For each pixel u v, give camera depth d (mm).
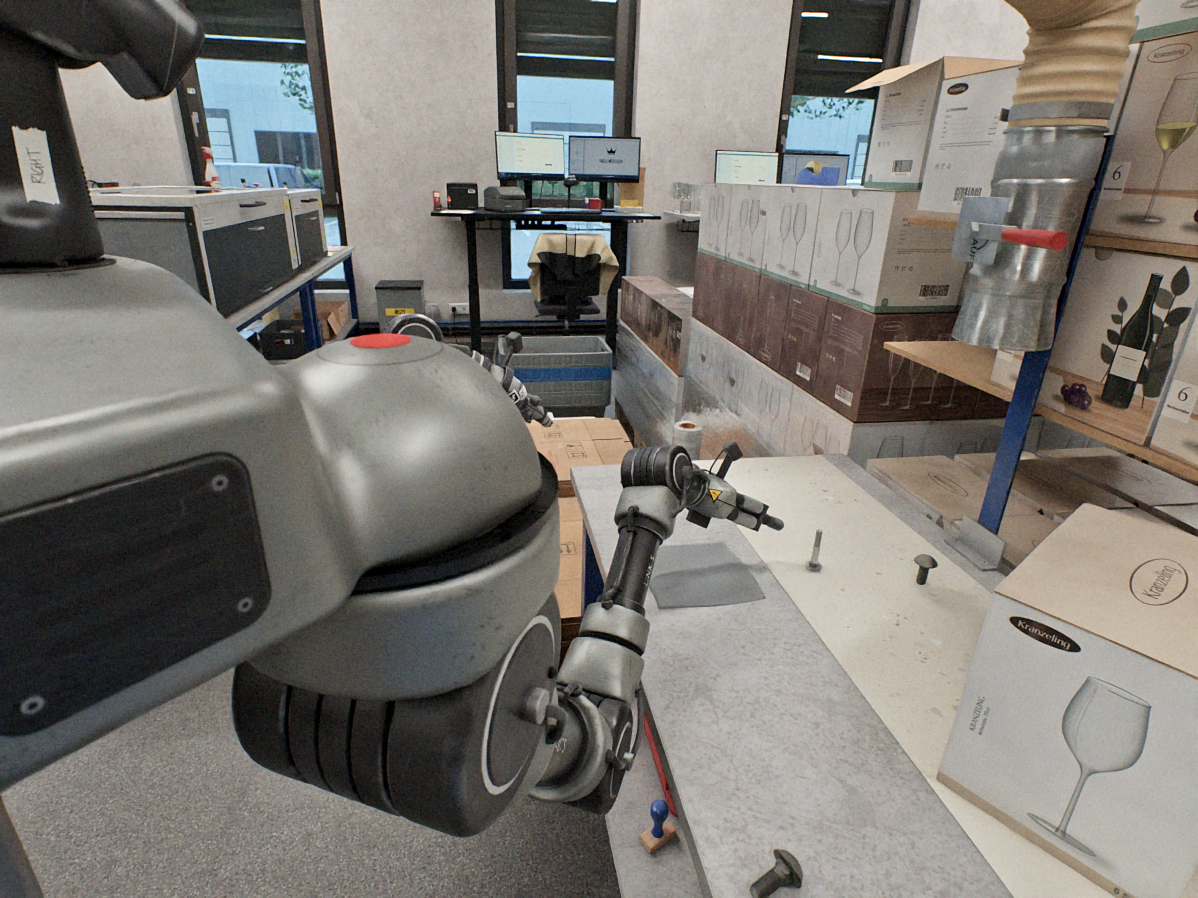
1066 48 736
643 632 717
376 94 4742
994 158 1012
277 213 3223
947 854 575
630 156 4937
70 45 303
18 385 157
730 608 896
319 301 5013
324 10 4504
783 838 585
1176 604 547
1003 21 5304
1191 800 486
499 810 298
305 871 1395
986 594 940
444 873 1399
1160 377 779
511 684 282
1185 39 736
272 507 175
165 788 1572
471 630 241
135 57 320
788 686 761
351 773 270
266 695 275
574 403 3532
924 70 1285
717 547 1042
